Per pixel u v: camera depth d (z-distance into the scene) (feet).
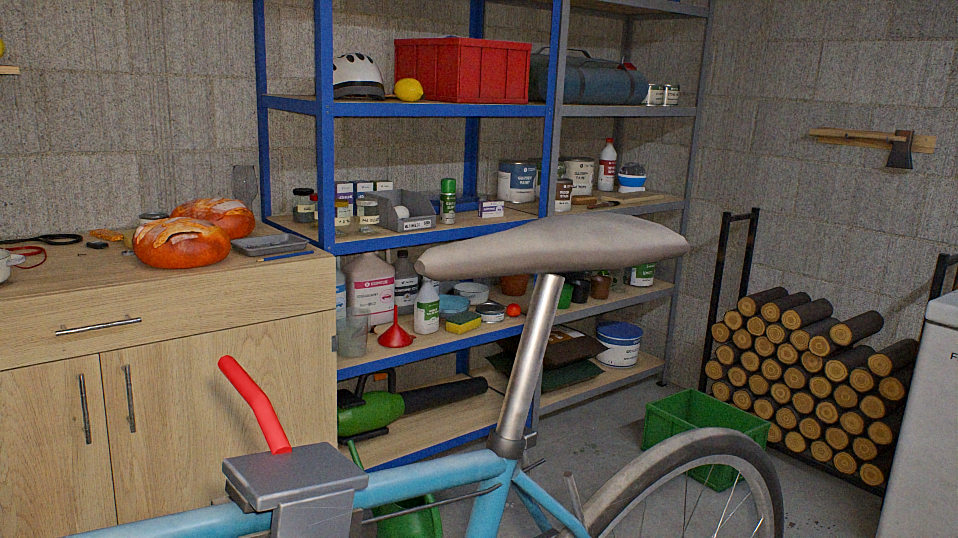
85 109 6.419
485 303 8.864
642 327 11.470
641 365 10.763
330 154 6.453
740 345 9.055
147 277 5.380
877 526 7.692
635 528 7.463
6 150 6.118
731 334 9.148
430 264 1.865
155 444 5.623
